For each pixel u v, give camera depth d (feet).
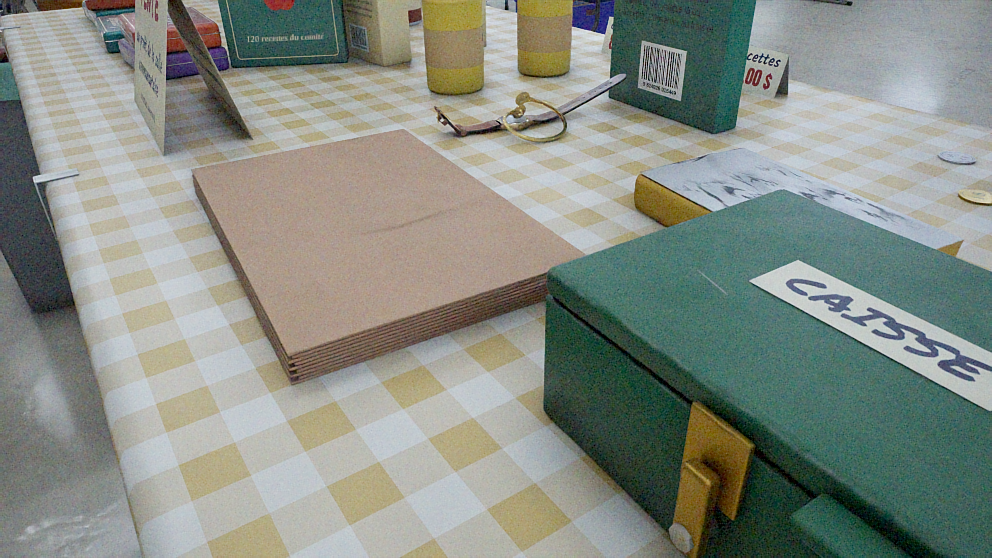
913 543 0.556
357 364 1.164
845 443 0.637
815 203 1.088
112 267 1.465
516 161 1.959
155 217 1.675
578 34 3.434
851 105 2.363
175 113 2.401
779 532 0.685
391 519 0.885
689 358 0.751
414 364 1.162
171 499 0.919
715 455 0.714
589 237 1.550
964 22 15.519
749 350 0.761
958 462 0.615
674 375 0.756
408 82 2.705
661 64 2.221
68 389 4.898
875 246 0.963
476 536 0.860
